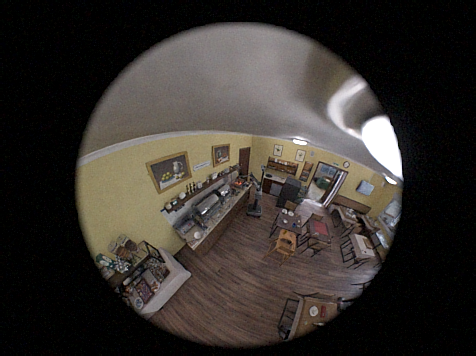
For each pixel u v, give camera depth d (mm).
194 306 702
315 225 1752
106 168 362
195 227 1606
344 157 1973
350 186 2154
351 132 156
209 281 1231
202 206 1628
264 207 3401
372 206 1531
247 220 2845
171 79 74
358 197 1998
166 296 581
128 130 245
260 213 2832
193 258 1632
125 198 627
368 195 1597
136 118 169
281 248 1350
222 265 1593
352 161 1808
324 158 2496
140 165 752
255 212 2868
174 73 62
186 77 82
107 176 386
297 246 1893
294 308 626
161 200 1162
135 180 730
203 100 205
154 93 93
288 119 365
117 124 124
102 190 342
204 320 495
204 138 1602
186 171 1488
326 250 1596
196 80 99
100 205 316
